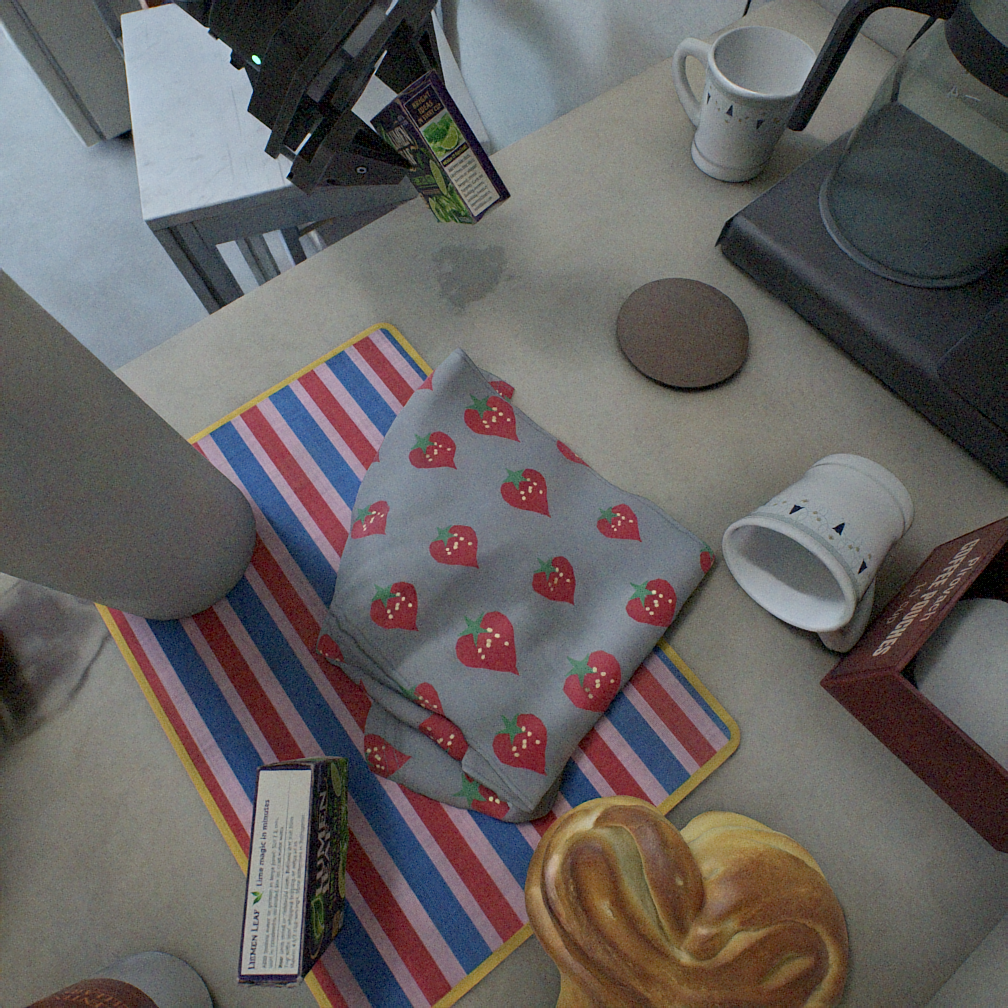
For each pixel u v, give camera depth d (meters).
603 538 0.379
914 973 0.311
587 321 0.454
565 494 0.395
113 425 0.246
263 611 0.377
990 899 0.322
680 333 0.432
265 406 0.427
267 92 0.327
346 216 1.506
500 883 0.325
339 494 0.403
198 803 0.342
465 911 0.320
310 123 0.355
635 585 0.367
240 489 0.405
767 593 0.377
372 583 0.347
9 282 0.204
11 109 1.834
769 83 0.477
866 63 0.554
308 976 0.310
